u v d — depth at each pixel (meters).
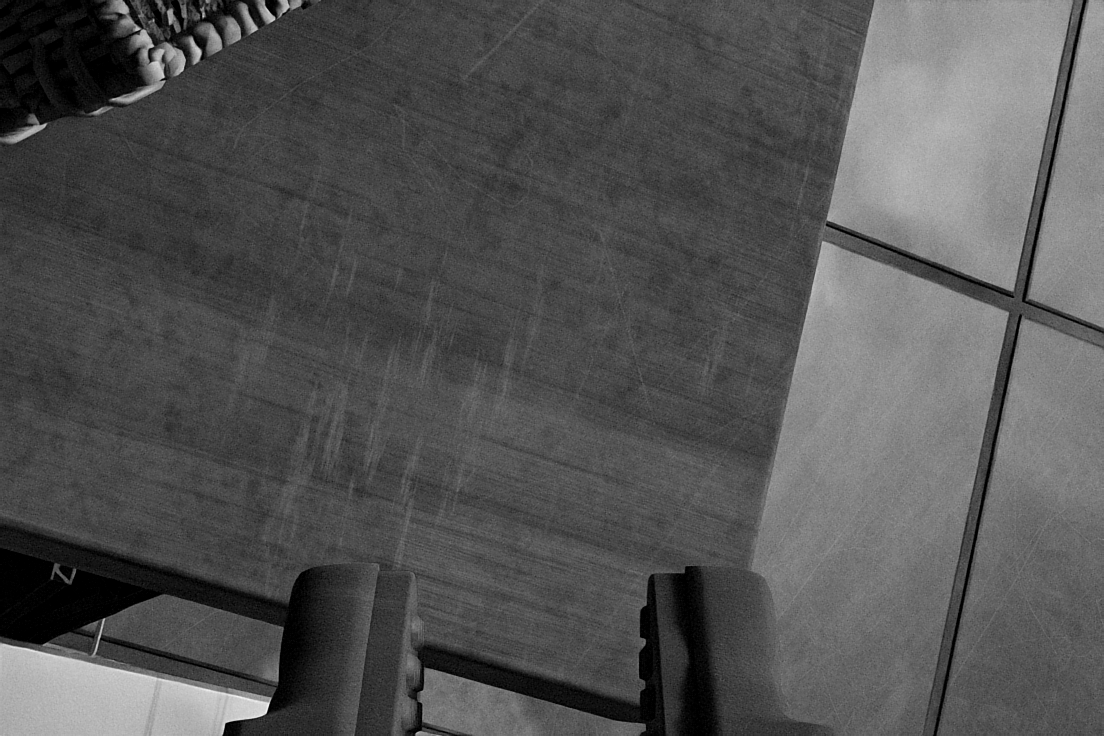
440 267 0.527
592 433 0.540
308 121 0.516
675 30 0.554
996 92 1.555
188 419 0.502
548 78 0.540
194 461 0.502
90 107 0.417
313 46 0.517
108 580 0.824
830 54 0.571
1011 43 1.561
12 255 0.488
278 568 0.508
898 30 1.526
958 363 1.534
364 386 0.518
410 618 0.270
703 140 0.556
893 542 1.508
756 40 0.563
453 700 1.380
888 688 1.502
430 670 1.375
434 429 0.525
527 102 0.537
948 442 1.528
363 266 0.519
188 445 0.502
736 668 0.257
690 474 0.550
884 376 1.510
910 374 1.518
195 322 0.503
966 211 1.541
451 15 0.531
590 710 0.568
